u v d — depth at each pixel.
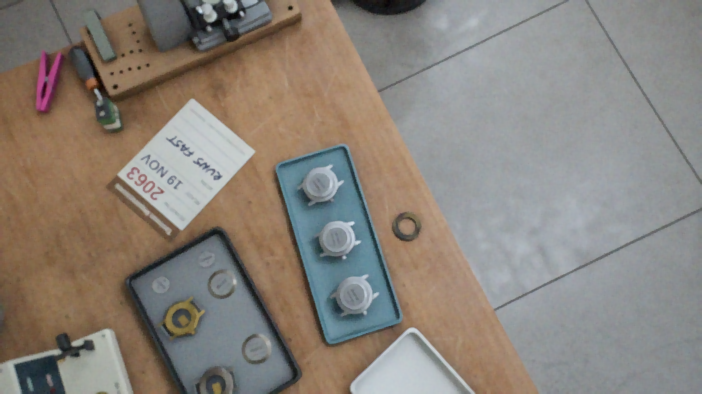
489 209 1.774
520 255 1.749
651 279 1.734
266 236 0.881
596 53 1.860
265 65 0.930
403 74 1.854
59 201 0.894
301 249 0.866
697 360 1.694
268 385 0.839
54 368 0.818
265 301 0.864
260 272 0.872
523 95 1.838
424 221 0.883
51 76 0.917
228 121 0.914
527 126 1.820
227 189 0.895
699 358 1.694
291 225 0.884
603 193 1.780
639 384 1.683
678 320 1.713
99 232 0.885
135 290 0.864
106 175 0.900
